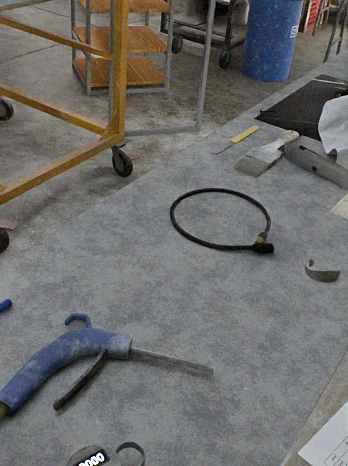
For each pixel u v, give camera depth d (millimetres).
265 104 1224
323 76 1401
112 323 646
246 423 550
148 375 589
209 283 718
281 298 706
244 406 567
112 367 593
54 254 740
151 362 603
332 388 576
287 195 914
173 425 541
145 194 881
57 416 539
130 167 2435
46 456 504
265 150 1014
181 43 3942
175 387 579
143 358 607
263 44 3513
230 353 623
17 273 703
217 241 794
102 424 536
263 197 903
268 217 844
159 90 3348
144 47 3208
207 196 891
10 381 545
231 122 1132
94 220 811
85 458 469
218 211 858
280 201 897
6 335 617
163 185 908
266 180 949
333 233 835
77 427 531
